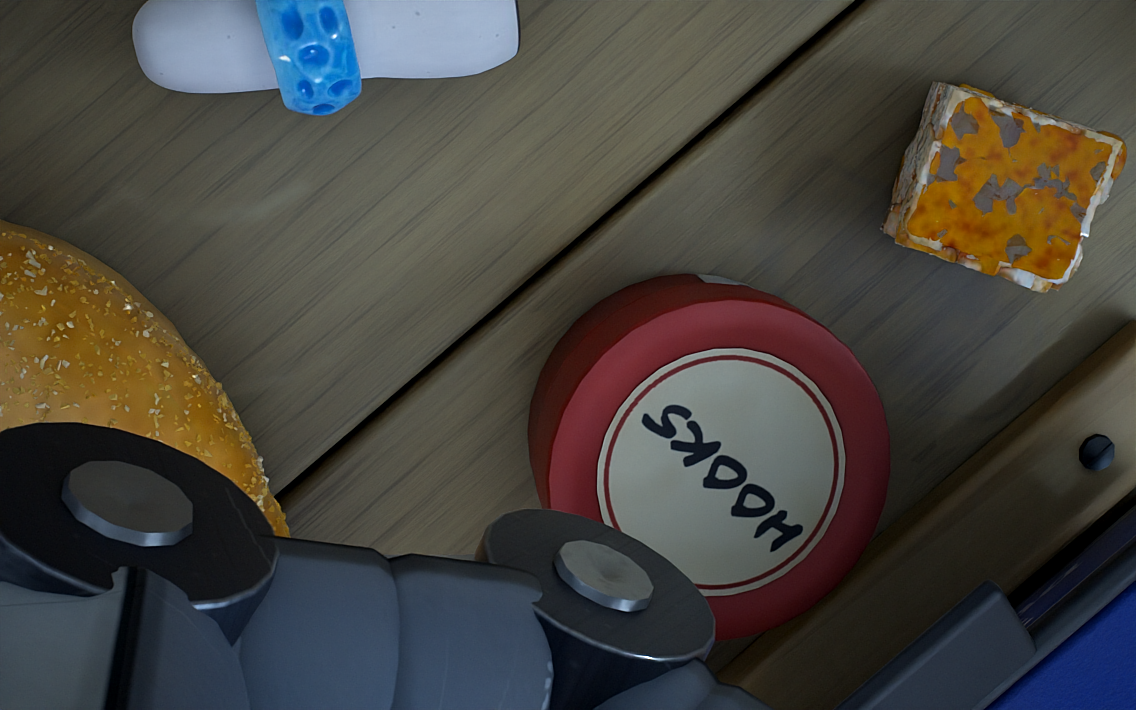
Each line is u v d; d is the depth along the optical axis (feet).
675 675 0.276
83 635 0.222
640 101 0.912
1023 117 0.875
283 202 0.892
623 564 0.292
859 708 0.697
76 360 0.752
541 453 0.874
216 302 0.896
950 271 0.962
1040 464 0.966
